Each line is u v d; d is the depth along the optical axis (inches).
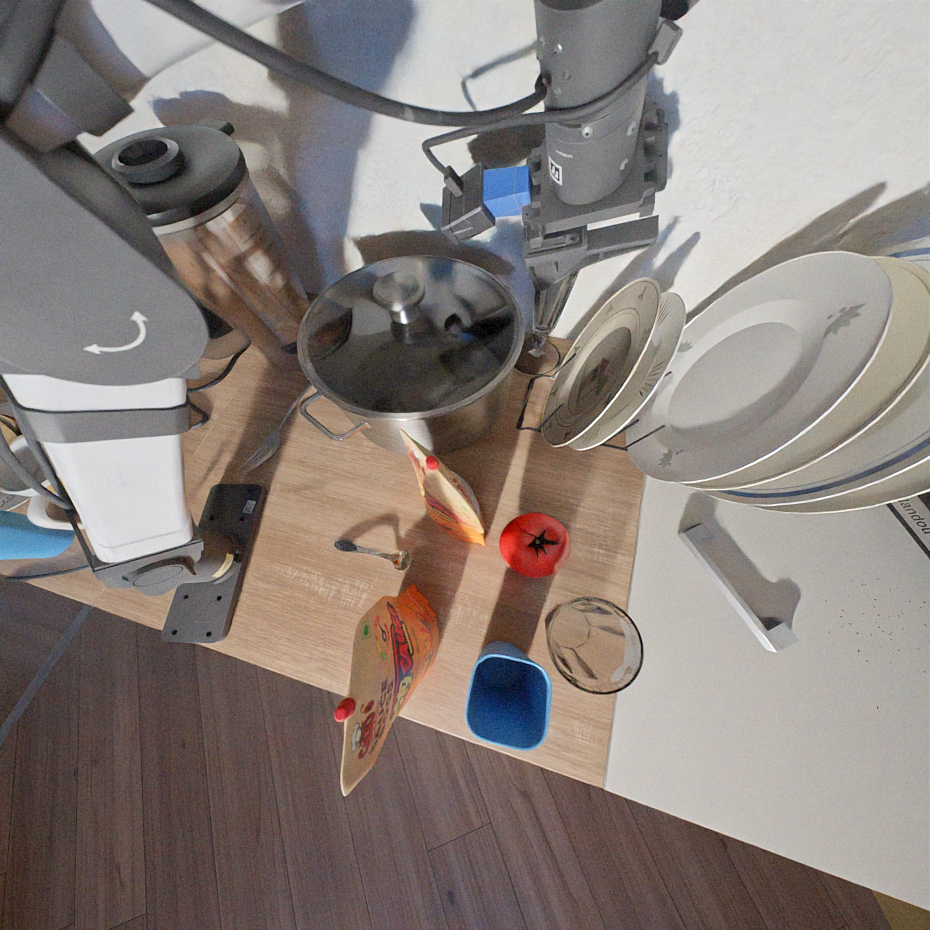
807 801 11.44
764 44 8.23
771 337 11.19
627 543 14.89
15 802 37.80
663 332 11.55
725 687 12.75
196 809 36.91
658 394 15.65
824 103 8.85
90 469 6.98
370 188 14.24
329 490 16.42
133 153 11.37
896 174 9.72
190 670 42.07
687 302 15.28
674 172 11.02
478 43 9.49
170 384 6.09
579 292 16.31
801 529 14.81
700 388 13.48
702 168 10.74
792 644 13.19
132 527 9.04
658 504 15.49
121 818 36.89
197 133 11.55
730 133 9.83
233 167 10.88
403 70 10.45
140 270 4.20
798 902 32.39
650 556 14.65
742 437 10.52
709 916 32.29
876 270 8.48
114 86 3.43
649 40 6.02
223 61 11.46
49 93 3.09
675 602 13.92
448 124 5.03
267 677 41.43
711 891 32.91
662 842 34.37
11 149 3.02
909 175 9.67
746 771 11.80
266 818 36.38
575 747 12.25
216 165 10.75
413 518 15.72
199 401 18.74
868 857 10.87
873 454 8.82
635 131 7.66
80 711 40.89
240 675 41.63
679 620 13.67
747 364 11.71
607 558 14.69
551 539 12.84
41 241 3.56
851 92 8.56
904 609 13.48
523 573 12.68
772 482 11.05
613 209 8.90
